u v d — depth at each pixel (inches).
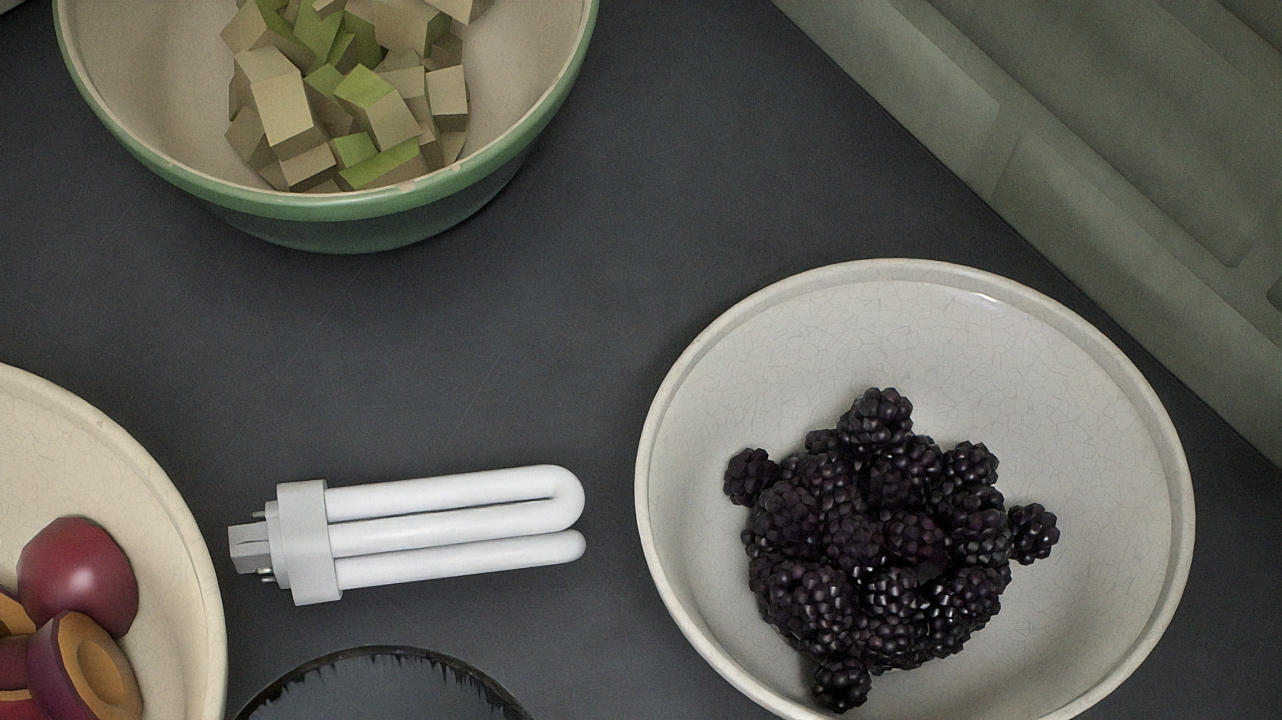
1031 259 21.49
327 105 20.50
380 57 21.14
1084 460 18.19
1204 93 17.52
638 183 22.03
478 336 21.13
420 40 20.32
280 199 17.84
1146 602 16.66
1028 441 18.84
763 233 21.70
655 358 20.99
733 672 16.03
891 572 17.44
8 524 18.54
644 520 16.68
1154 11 17.41
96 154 22.26
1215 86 17.34
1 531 18.62
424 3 20.46
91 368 20.98
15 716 16.84
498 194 21.98
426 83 20.46
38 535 17.55
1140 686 19.21
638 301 21.32
